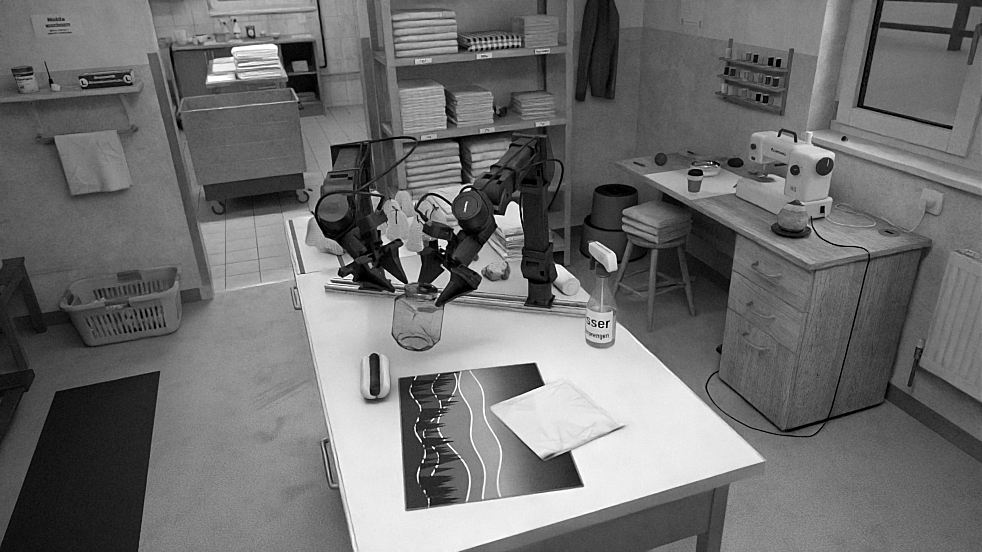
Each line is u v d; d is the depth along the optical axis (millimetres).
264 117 5011
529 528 1141
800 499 2407
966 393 2555
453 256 1343
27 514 2455
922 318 2678
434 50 3477
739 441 1321
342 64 8600
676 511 1312
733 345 2900
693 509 1326
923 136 2663
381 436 1370
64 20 3211
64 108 3357
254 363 3323
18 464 2710
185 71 7555
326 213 1324
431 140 3775
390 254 1393
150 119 3500
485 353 1636
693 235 4052
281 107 5021
